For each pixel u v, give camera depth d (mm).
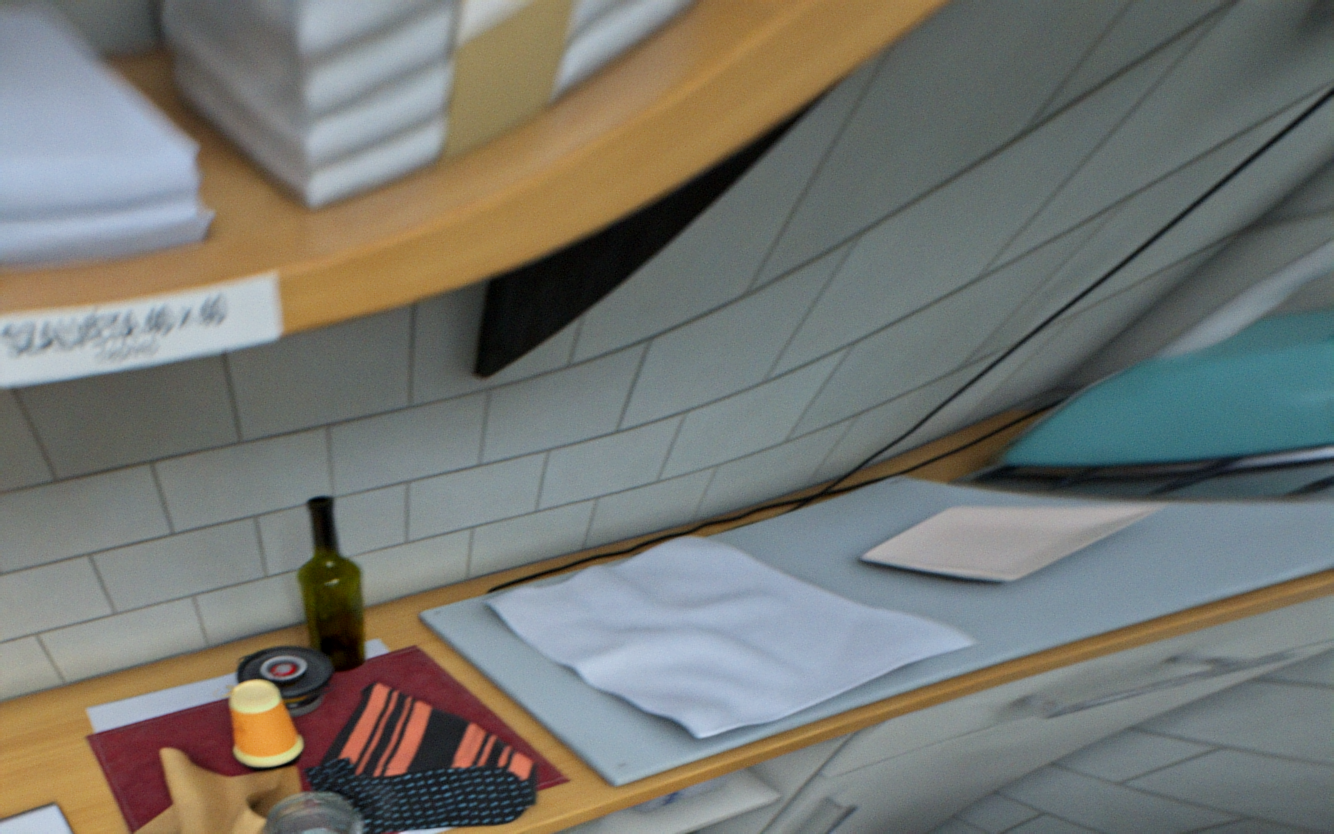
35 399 685
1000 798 1453
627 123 426
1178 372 1046
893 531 1048
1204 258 1169
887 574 984
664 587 1003
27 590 840
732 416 1011
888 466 1196
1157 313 1193
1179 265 1159
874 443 1171
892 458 1210
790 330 951
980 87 875
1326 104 1078
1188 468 1041
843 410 1089
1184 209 1094
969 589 942
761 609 948
